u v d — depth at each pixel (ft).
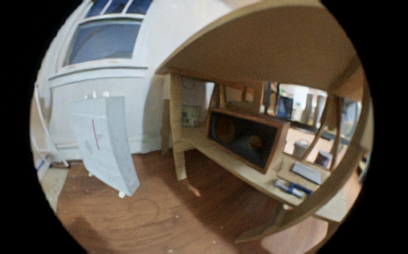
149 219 0.999
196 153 3.319
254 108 2.794
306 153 1.155
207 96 3.997
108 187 1.270
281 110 2.064
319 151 1.432
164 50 2.482
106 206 0.856
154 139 3.084
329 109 0.736
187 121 2.696
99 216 0.585
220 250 0.618
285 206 0.563
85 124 0.952
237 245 0.666
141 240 0.589
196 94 3.663
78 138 1.074
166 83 1.959
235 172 1.129
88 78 1.342
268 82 2.071
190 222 1.101
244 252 0.518
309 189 0.578
